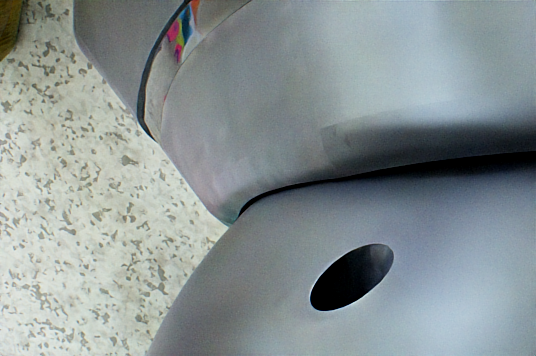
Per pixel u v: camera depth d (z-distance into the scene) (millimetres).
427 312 115
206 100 151
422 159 125
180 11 158
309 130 132
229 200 152
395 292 117
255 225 137
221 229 326
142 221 332
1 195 344
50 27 320
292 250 127
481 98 123
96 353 353
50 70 325
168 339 135
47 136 332
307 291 122
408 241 121
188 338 131
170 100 164
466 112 123
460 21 127
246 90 142
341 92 129
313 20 133
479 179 124
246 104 142
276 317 122
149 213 331
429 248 119
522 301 113
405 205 124
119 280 341
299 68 134
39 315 354
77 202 337
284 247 129
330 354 116
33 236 345
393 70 127
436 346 113
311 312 120
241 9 144
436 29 127
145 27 168
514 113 123
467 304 114
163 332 139
